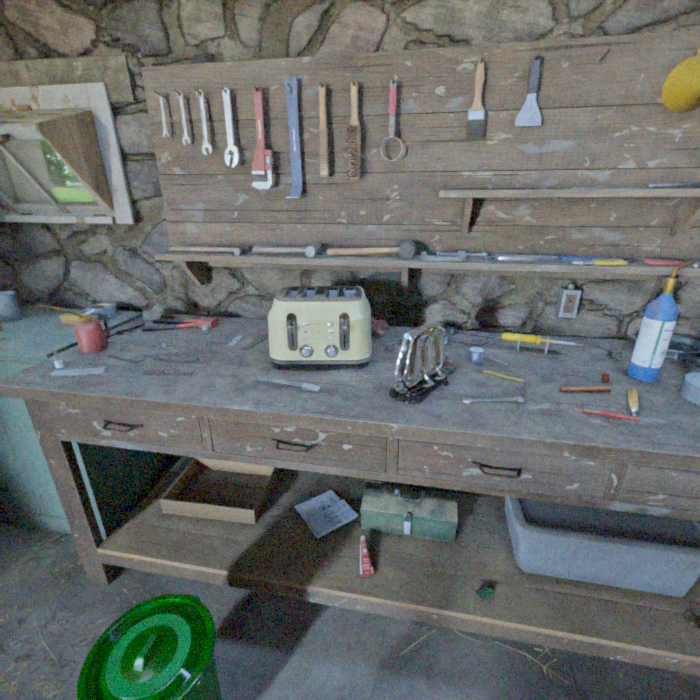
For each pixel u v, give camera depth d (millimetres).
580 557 1295
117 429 1174
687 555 1182
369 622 1417
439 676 1261
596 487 988
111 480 1752
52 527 1794
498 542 1491
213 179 1555
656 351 1134
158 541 1503
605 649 1183
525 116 1250
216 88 1432
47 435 1296
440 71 1287
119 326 1721
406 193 1442
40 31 1498
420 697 1210
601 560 1284
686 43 1152
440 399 1087
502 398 1075
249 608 1466
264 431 1121
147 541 1504
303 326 1208
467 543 1487
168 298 1832
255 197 1550
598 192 1200
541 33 1234
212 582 1420
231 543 1492
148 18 1416
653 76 1193
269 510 1643
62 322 1707
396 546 1476
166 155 1555
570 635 1190
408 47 1314
